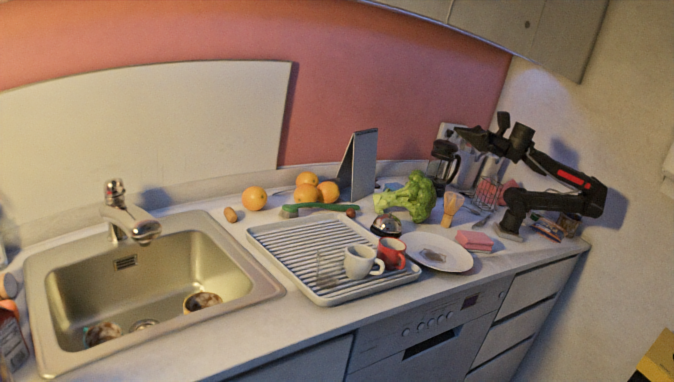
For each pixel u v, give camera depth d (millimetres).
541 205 1145
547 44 921
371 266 817
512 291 1237
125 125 721
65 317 779
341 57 947
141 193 868
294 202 1082
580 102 1208
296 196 1029
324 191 1068
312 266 843
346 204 1095
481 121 1487
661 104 987
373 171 1191
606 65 1058
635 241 1293
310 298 772
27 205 673
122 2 508
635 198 1225
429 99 1249
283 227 950
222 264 867
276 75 869
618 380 1549
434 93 1241
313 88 976
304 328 719
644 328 1388
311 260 856
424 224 1145
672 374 1005
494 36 804
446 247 1046
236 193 1057
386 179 1371
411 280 889
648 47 905
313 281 810
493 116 1503
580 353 1649
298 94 964
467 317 1131
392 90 1135
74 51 524
